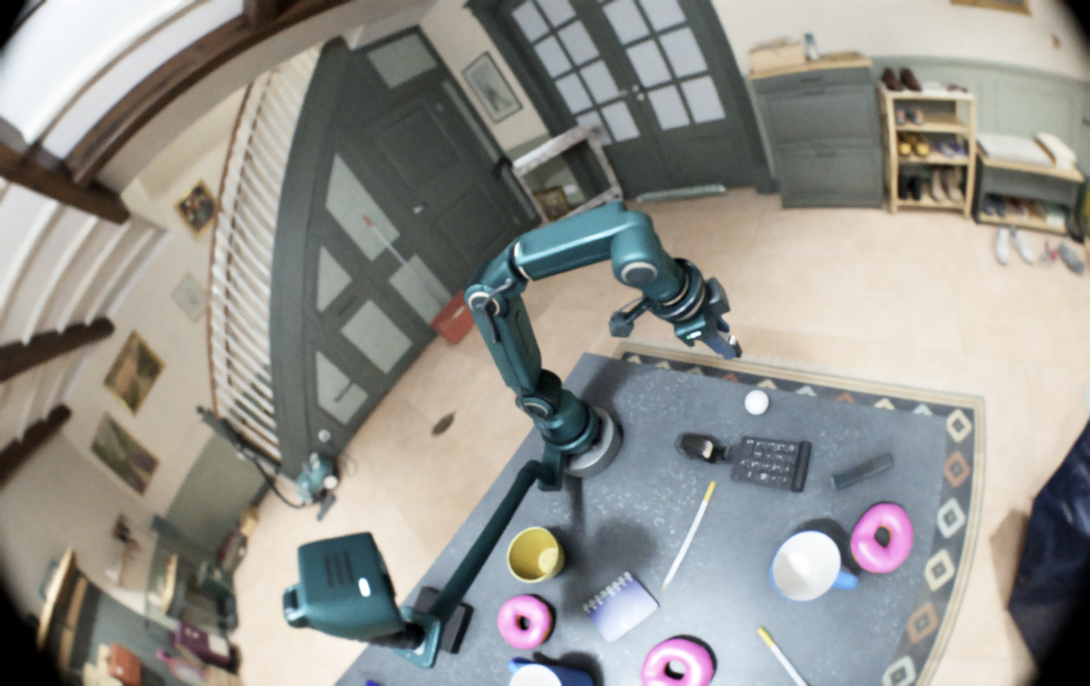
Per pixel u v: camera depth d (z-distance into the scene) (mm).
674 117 2379
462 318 2976
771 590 322
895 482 306
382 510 1904
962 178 1005
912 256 1170
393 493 1978
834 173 1567
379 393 2933
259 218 2768
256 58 1270
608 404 744
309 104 2138
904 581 200
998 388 534
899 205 1405
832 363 1172
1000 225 767
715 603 352
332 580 163
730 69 1701
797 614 272
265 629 1369
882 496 309
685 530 465
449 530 1573
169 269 2086
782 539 368
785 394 533
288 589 162
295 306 2353
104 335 1413
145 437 1841
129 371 1743
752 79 1487
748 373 1394
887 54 929
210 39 736
